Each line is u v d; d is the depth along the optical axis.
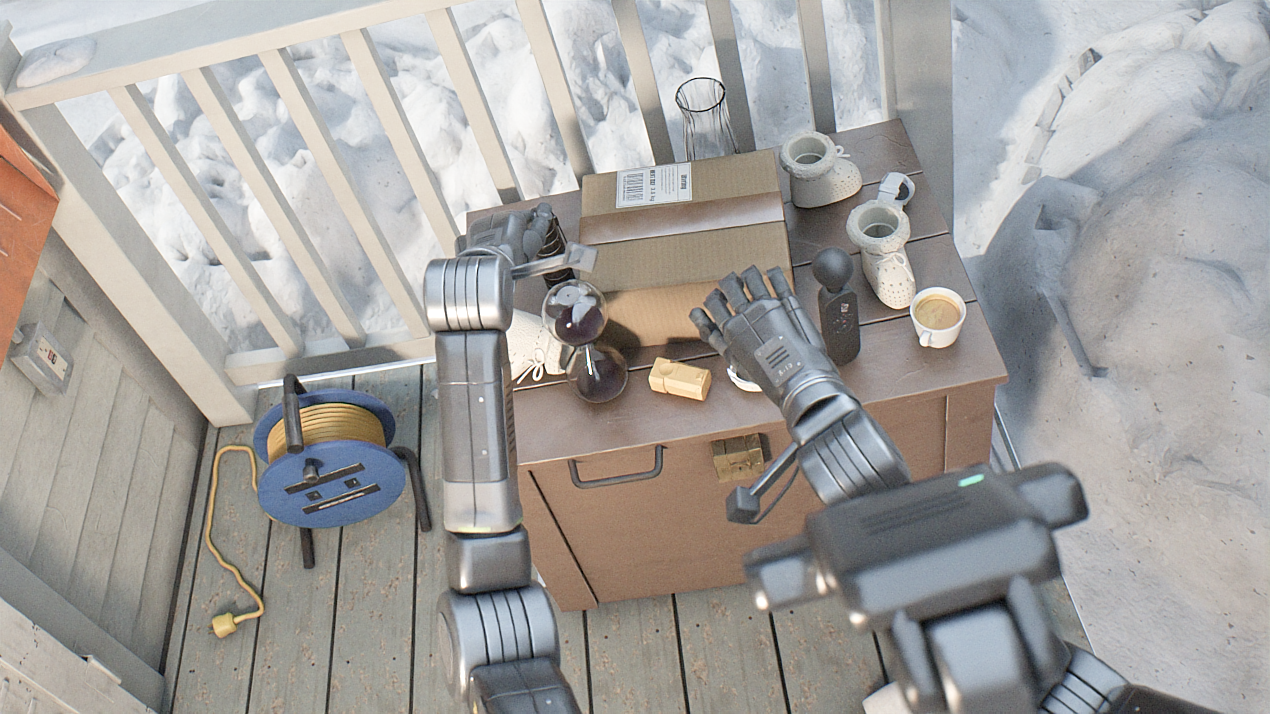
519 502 0.925
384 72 1.611
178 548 1.946
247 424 2.130
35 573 1.553
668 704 1.471
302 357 2.024
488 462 0.904
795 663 1.455
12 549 1.516
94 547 1.710
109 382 1.889
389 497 1.809
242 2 1.577
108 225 1.799
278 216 1.784
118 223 1.832
